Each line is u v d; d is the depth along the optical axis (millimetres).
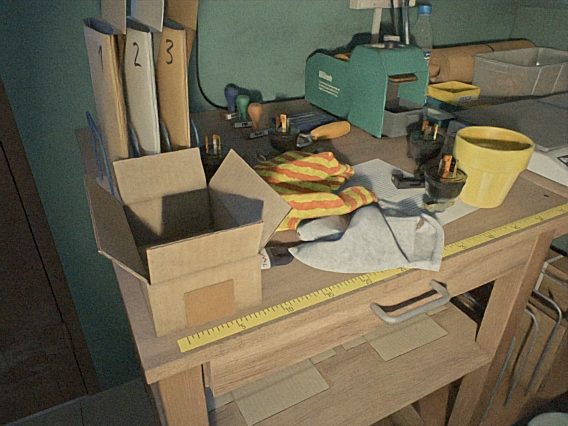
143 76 498
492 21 1323
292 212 563
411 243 525
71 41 837
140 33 473
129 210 505
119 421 1197
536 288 1245
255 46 1012
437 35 1249
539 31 1303
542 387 1130
